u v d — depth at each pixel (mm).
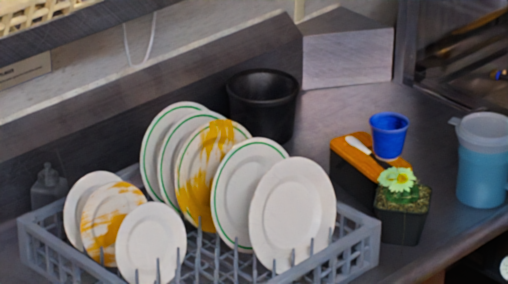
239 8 3183
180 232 2649
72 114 2888
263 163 2724
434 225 2835
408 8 3309
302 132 3170
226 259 2725
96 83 2950
